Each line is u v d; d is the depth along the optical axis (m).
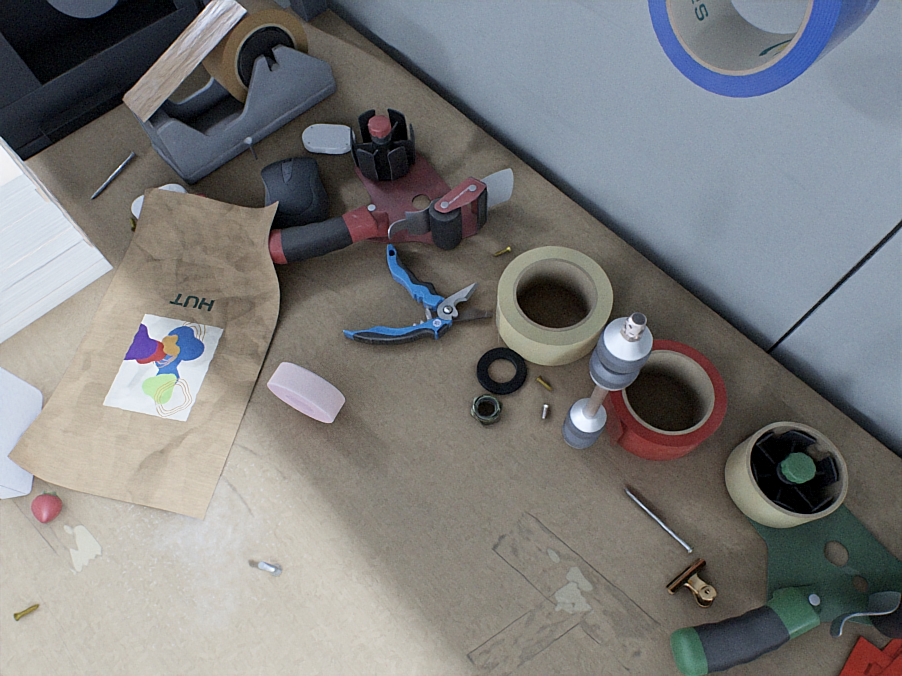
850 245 0.492
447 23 0.707
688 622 0.520
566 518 0.559
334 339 0.641
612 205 0.693
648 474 0.573
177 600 0.540
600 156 0.654
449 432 0.595
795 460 0.513
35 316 0.659
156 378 0.626
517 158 0.733
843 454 0.575
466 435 0.594
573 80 0.611
